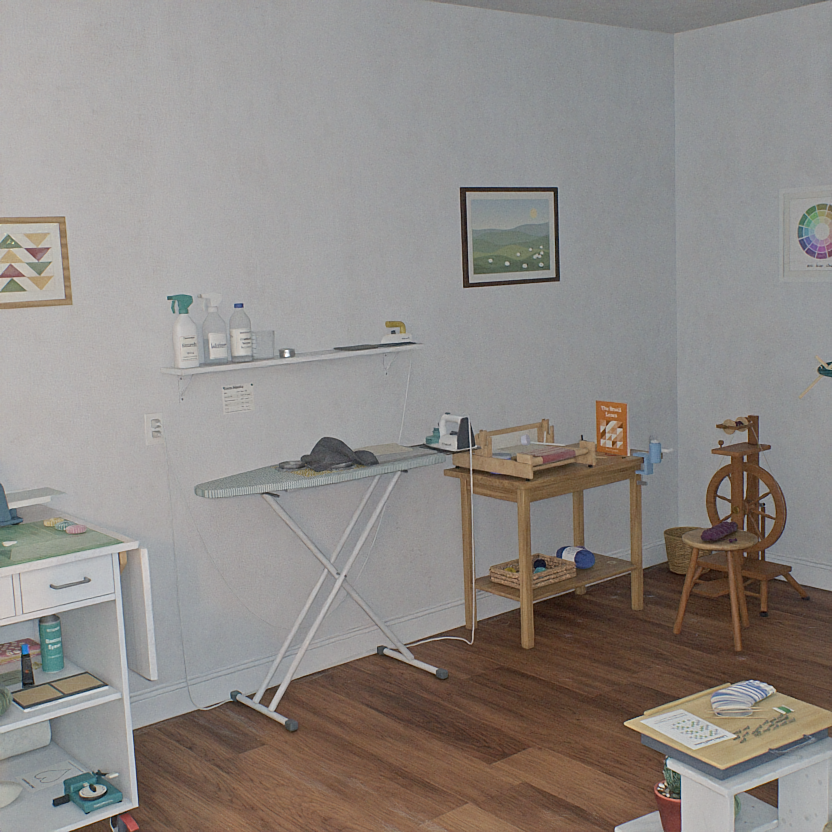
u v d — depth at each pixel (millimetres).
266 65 4374
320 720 4248
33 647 3722
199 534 4277
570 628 5145
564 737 4012
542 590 4996
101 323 4043
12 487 3891
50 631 3536
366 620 4908
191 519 4334
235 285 4369
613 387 5787
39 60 3828
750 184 5614
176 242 4199
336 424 4722
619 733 4026
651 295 5913
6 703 3209
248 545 4503
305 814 3539
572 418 5615
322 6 4510
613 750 3893
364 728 4160
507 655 4840
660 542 6113
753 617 5189
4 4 3741
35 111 3834
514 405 5358
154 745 4090
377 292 4798
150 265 4142
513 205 5228
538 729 4087
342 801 3613
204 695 4417
